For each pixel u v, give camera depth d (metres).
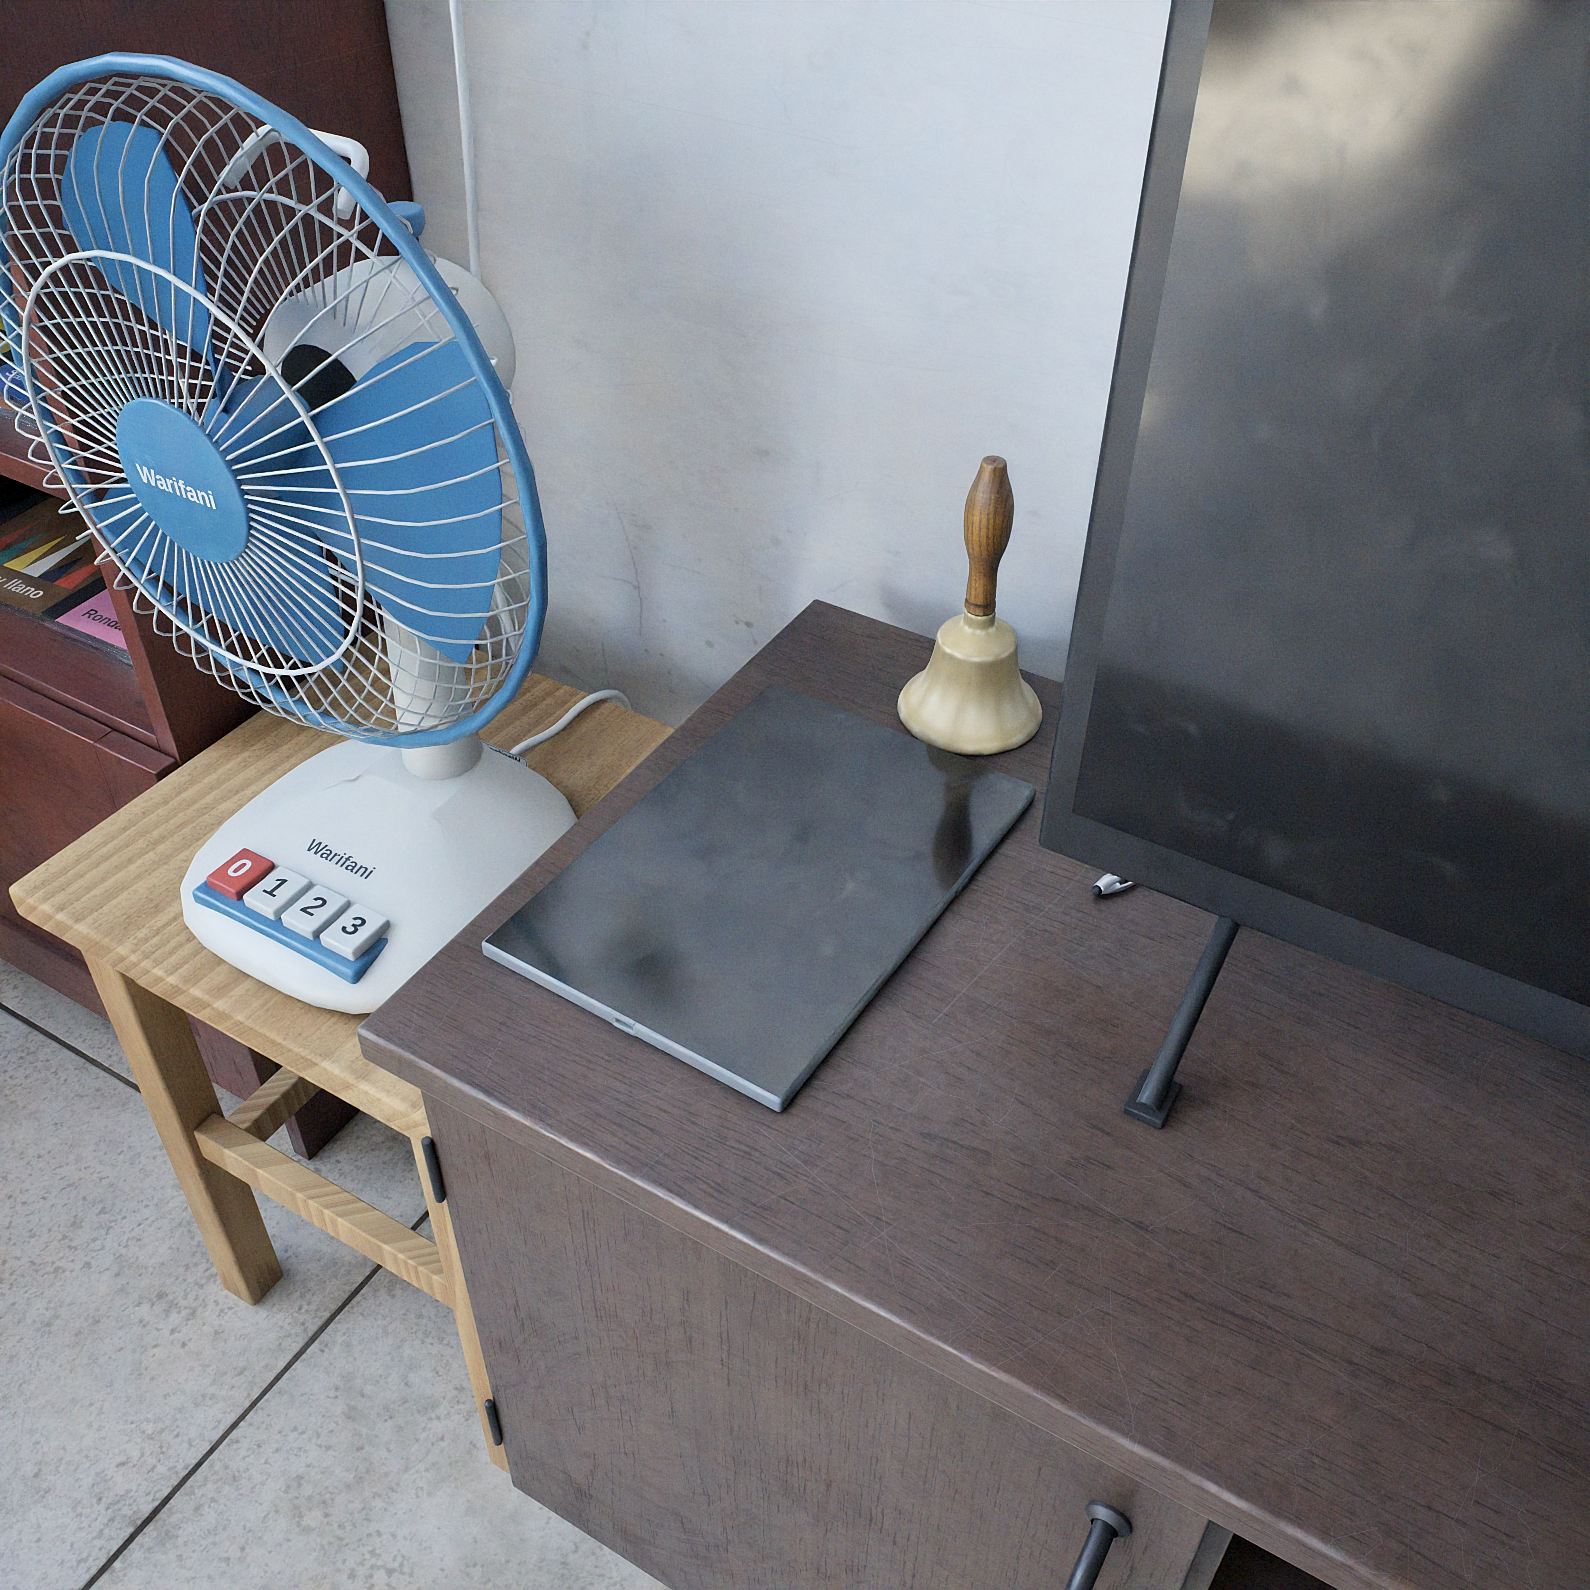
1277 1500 0.534
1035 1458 0.619
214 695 1.018
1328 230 0.497
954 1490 0.672
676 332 0.970
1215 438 0.558
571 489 1.099
